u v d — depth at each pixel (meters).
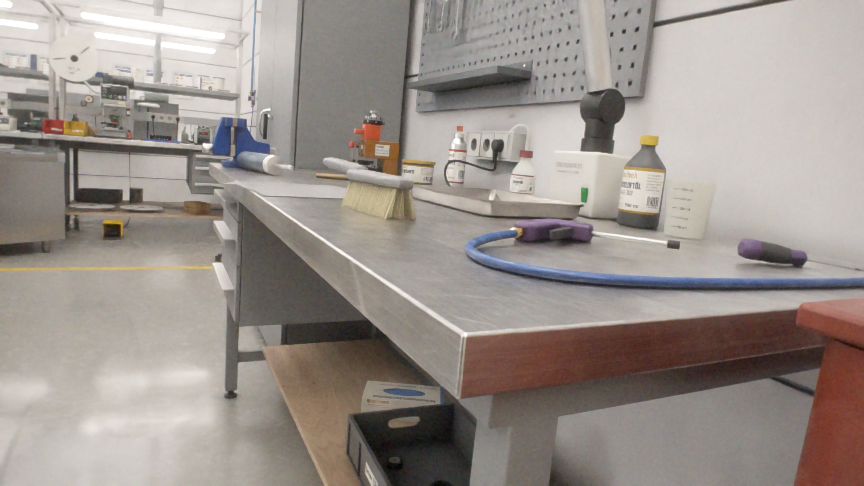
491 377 0.312
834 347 0.279
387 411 1.392
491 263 0.483
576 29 1.325
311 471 1.641
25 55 6.283
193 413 1.915
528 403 0.379
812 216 0.850
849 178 0.801
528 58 1.500
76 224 5.315
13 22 5.148
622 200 0.993
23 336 2.435
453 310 0.341
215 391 2.099
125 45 6.728
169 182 7.244
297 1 2.004
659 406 1.114
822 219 0.836
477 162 1.772
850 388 0.268
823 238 0.835
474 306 0.355
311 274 1.671
